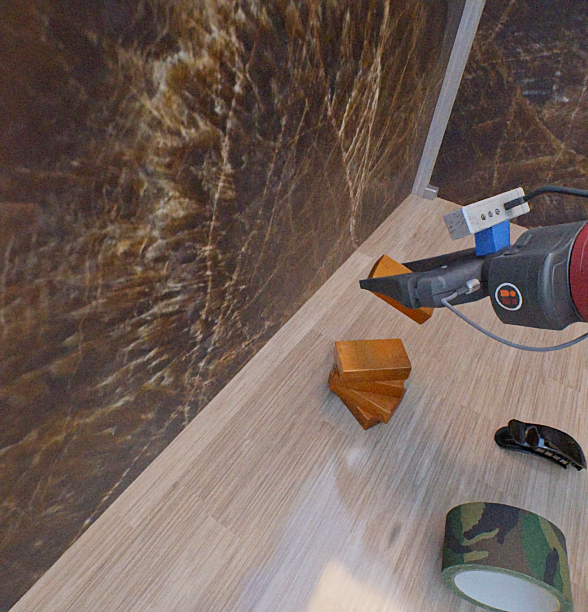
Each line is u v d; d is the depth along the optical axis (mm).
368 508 495
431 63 782
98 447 407
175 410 505
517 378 662
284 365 637
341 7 447
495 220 382
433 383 639
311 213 603
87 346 339
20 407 307
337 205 677
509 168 954
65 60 234
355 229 810
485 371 667
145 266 357
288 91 429
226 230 438
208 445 532
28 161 240
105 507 463
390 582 442
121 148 288
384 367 523
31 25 213
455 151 994
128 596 411
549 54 806
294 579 435
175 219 365
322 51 451
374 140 697
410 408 602
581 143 858
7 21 204
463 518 414
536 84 842
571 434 596
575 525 503
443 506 505
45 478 361
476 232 370
